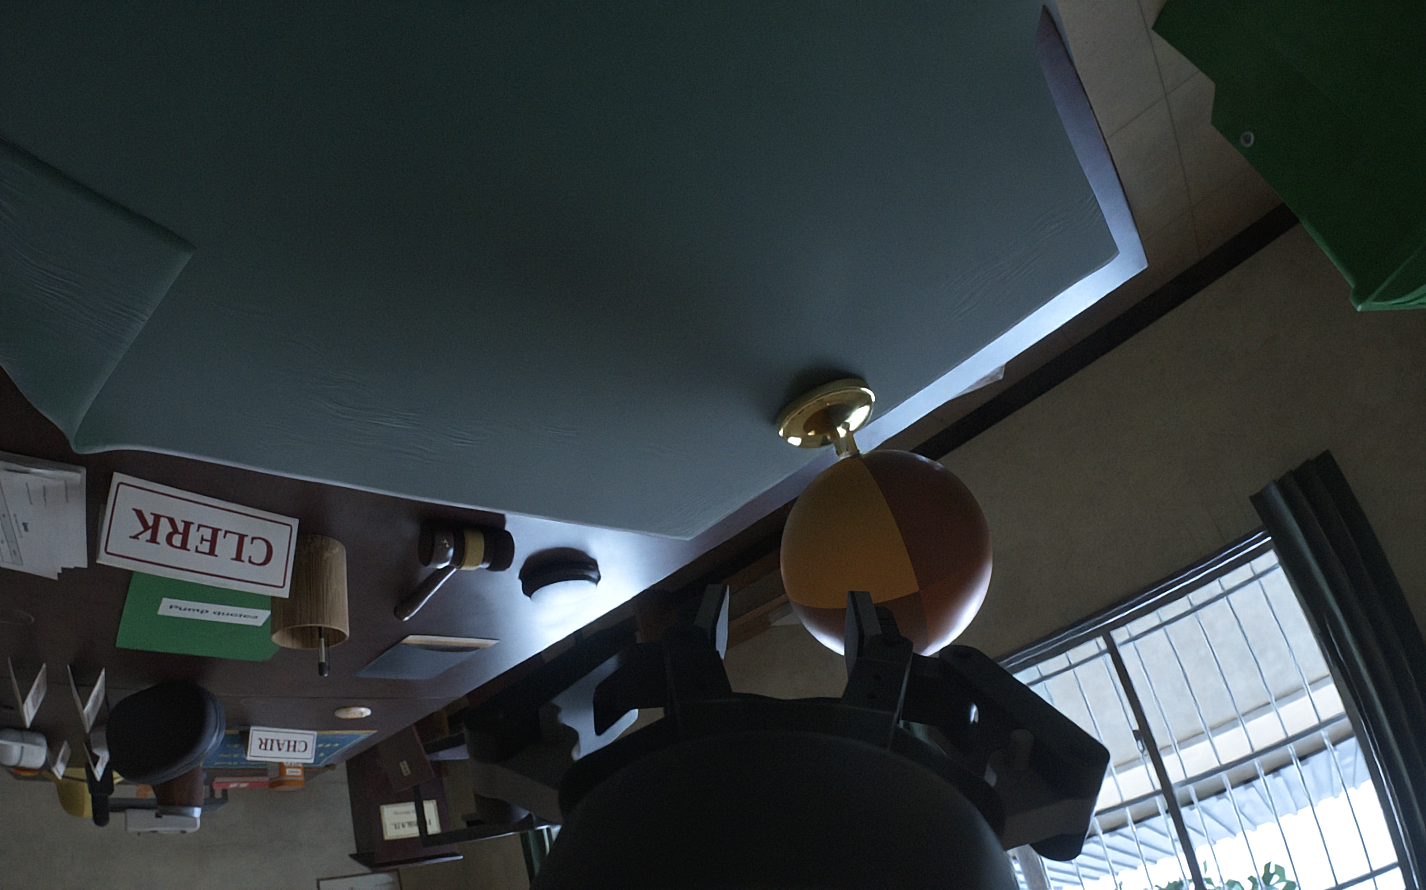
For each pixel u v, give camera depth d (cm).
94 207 27.0
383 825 336.7
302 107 27.8
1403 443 144.6
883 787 7.4
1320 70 78.2
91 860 283.5
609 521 78.9
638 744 12.5
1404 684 126.8
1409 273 73.3
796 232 45.5
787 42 32.3
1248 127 98.0
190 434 45.1
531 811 12.3
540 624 107.1
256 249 33.9
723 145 37.6
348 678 110.1
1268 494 167.0
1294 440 171.1
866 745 8.4
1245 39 92.2
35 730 101.9
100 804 130.8
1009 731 12.9
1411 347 144.8
